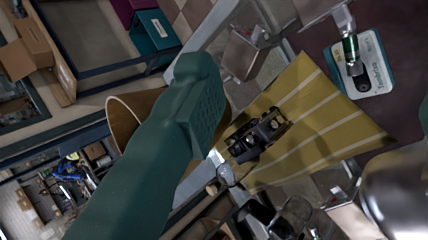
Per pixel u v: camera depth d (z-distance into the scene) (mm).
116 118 322
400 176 155
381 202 161
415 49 521
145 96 256
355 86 408
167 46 1746
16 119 5498
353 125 228
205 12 1523
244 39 247
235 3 277
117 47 1924
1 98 4897
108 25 1938
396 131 619
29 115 5711
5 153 1323
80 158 3788
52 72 1579
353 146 237
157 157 64
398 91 577
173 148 68
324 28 637
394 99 591
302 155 289
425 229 140
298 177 310
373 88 390
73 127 1570
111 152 5586
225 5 314
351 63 197
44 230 6380
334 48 407
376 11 541
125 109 322
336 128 242
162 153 65
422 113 73
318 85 235
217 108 98
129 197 54
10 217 6082
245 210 411
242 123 346
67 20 1759
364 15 561
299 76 247
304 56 234
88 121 1633
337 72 421
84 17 1842
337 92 225
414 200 144
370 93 396
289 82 259
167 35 1778
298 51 717
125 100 240
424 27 495
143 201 54
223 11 321
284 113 282
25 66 1393
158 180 60
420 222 142
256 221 457
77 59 1714
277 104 284
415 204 143
